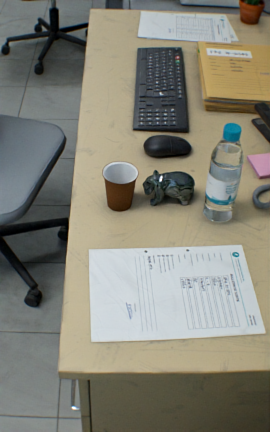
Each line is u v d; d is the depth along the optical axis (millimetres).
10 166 1674
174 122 1371
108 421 1022
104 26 1810
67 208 2234
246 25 1867
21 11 3635
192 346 925
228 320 965
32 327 1810
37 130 1818
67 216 2201
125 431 1054
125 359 902
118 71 1588
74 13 3621
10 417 1566
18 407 1592
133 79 1557
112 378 895
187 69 1612
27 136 1787
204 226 1137
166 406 985
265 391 961
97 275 1032
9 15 3585
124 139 1346
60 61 3121
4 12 3622
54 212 2215
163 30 1797
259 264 1065
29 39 3321
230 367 896
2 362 1705
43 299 1897
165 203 1184
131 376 892
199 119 1421
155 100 1456
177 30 1802
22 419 1564
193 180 1161
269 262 1070
